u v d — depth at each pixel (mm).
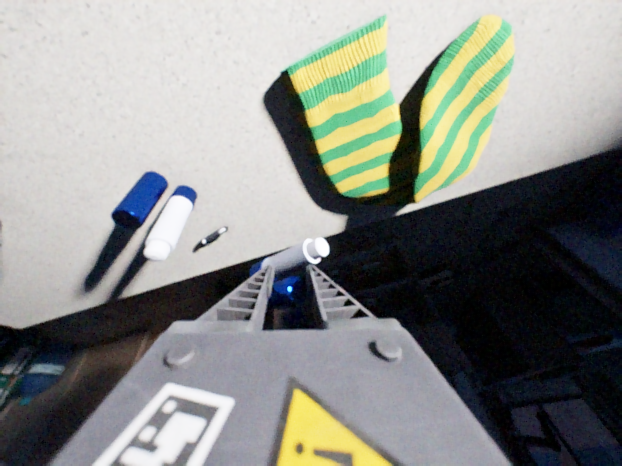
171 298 1731
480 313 2264
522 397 3156
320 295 109
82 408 1780
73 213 185
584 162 1145
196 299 1785
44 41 108
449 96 139
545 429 2284
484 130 157
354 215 223
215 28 112
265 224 219
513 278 2144
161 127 143
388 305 1415
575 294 1930
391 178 178
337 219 225
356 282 1402
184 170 167
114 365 1946
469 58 126
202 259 250
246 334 56
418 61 131
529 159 194
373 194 189
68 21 104
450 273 1719
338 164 168
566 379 3130
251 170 173
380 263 1399
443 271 1690
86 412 1738
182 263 251
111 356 2036
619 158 1123
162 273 261
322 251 128
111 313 1808
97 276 252
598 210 1297
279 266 146
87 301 290
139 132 144
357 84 130
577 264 1276
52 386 2075
